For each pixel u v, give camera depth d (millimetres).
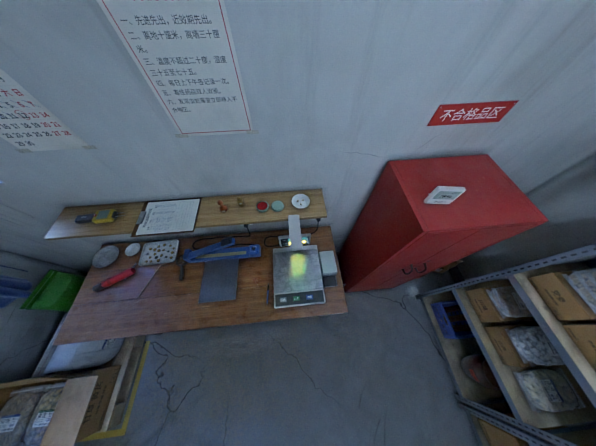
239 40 527
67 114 648
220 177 967
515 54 624
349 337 1829
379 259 1149
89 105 630
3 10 446
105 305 1206
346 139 842
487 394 1545
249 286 1269
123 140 746
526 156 1058
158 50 528
